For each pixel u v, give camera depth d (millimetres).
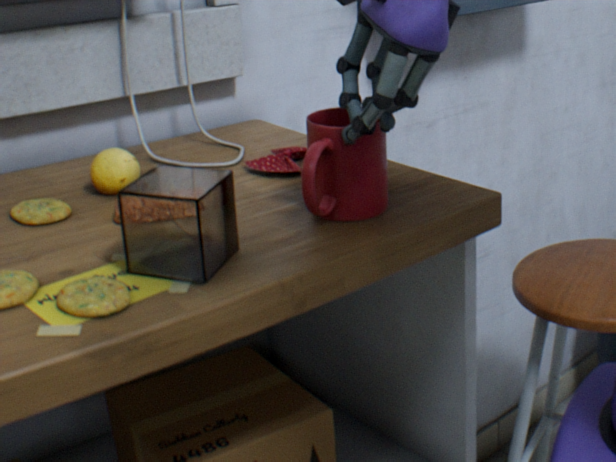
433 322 967
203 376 954
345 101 790
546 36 1747
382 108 757
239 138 1098
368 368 1063
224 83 1171
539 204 1780
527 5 1689
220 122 1170
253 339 1204
